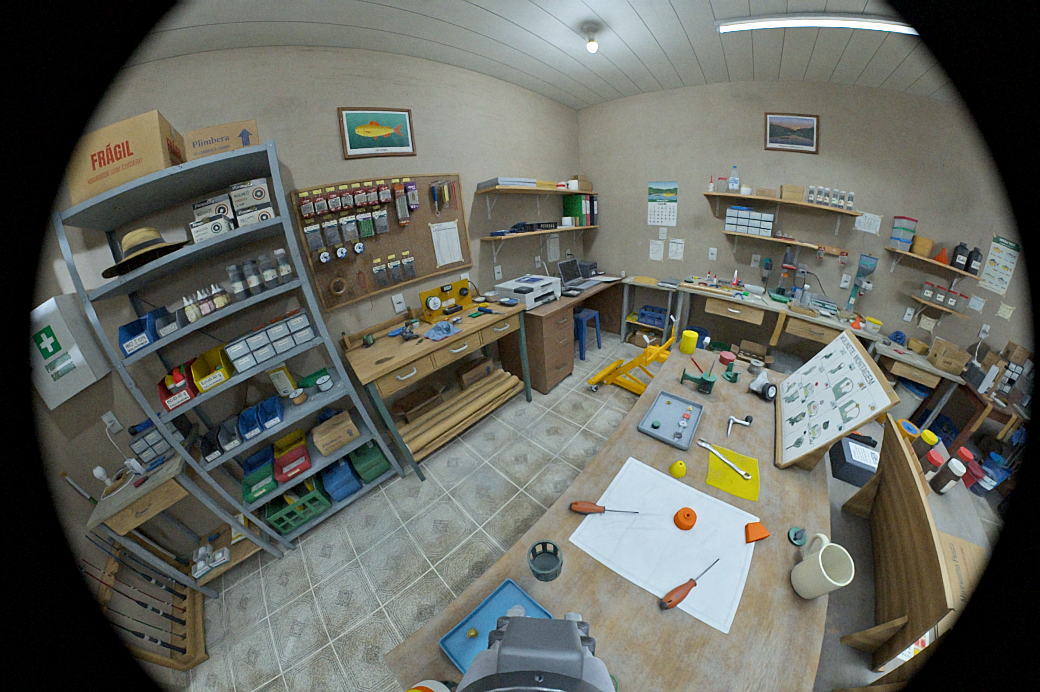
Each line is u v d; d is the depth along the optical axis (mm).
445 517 1269
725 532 384
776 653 168
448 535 1172
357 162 1088
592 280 2522
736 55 840
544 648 61
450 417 1674
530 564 276
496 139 1676
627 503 492
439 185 1493
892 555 159
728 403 711
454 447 1744
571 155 2342
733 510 420
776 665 152
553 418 1939
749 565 313
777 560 300
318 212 1003
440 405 1793
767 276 1701
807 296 1452
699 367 893
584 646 99
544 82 1562
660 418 699
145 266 343
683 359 966
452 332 1385
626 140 2032
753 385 704
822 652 145
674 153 1819
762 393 689
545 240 2368
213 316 593
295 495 1117
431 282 1723
